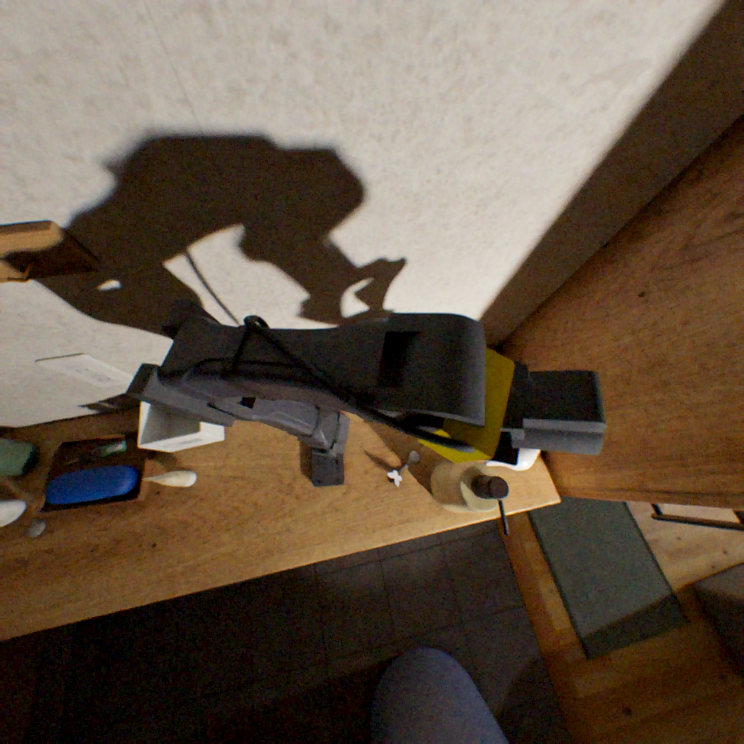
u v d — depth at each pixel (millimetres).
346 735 1037
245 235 291
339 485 594
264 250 314
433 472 597
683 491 385
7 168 202
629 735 1059
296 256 331
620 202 357
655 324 383
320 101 203
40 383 473
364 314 479
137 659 1103
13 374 434
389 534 561
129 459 597
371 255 354
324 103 204
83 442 606
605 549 1294
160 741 1017
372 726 991
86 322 362
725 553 1306
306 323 468
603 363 467
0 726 944
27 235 234
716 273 316
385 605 1193
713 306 323
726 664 1149
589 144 275
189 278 329
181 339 221
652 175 327
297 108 204
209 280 338
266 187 251
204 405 256
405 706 890
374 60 188
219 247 298
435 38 184
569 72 217
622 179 324
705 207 315
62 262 263
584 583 1240
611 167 305
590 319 476
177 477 525
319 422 437
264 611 1173
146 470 575
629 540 1312
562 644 1159
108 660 1099
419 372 158
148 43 162
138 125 195
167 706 1055
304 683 1089
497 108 230
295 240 310
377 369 166
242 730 1035
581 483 557
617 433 465
